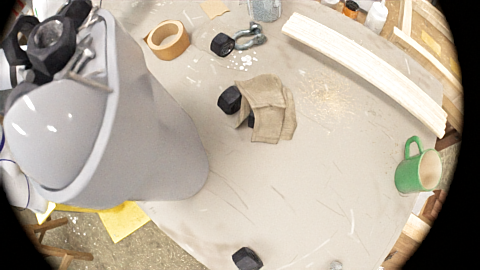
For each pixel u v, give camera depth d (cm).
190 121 41.3
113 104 14.0
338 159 37.0
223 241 35.1
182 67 51.4
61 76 14.1
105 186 14.0
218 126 44.1
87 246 114.8
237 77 47.6
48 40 14.8
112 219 120.6
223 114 44.9
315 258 30.3
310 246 31.6
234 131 43.1
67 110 11.3
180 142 28.3
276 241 33.4
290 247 32.4
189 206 38.8
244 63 48.6
